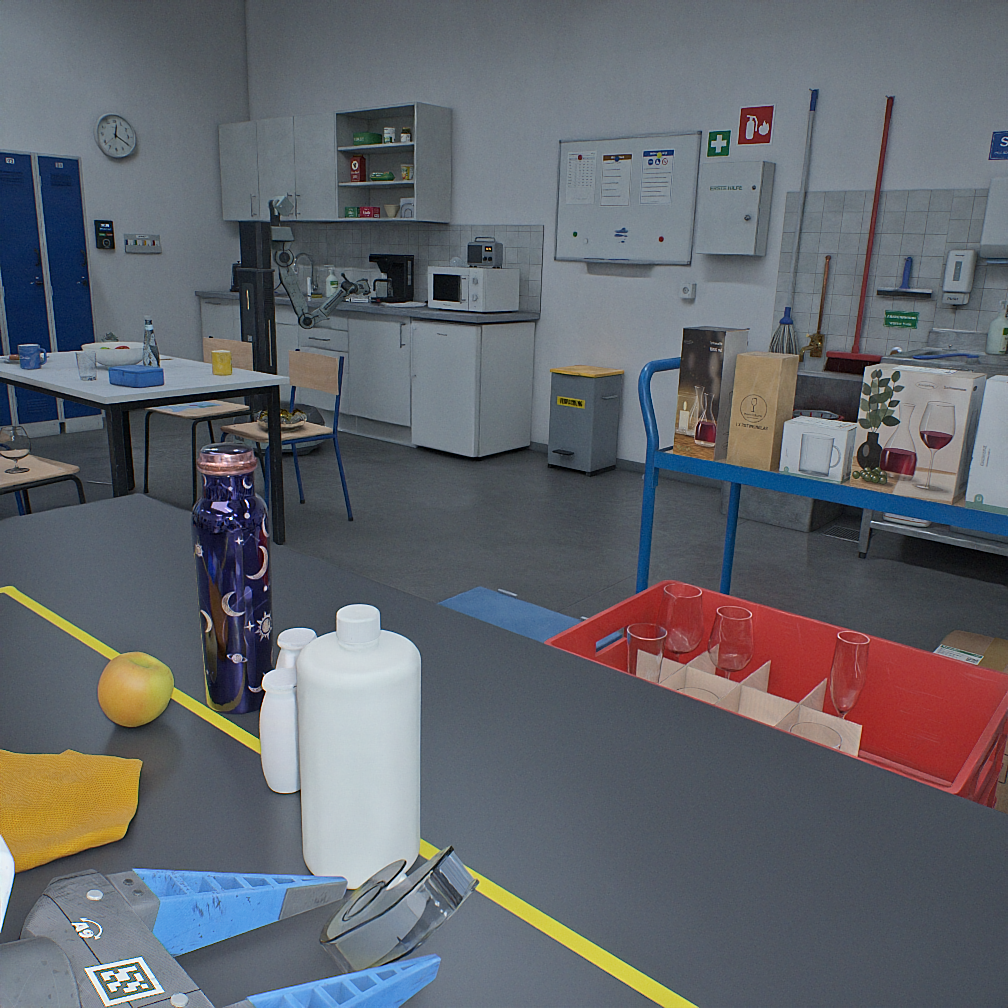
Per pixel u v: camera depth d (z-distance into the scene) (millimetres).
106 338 4330
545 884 661
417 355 5615
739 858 697
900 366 1721
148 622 1096
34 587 1195
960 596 3532
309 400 6423
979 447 1600
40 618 1098
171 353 7032
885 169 4205
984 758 1156
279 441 3769
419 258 6236
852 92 4232
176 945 368
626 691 960
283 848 692
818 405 4625
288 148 6419
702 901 649
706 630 1618
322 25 6421
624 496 4856
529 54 5347
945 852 710
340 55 6363
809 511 4280
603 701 937
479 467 5409
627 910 637
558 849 701
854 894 660
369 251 6545
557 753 836
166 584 1220
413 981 375
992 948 611
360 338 5945
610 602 3363
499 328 5428
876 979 582
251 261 5299
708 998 563
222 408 4554
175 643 1041
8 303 5560
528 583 3531
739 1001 561
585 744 853
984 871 689
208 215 7042
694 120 4764
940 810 765
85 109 6164
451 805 753
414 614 1146
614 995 563
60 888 334
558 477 5226
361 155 6103
